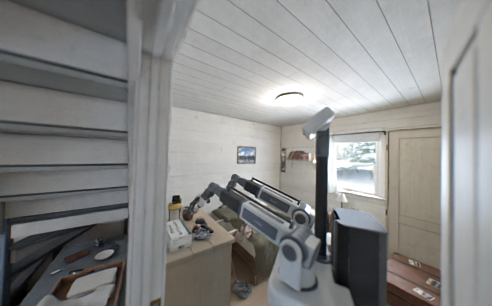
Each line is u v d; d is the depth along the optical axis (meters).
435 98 1.841
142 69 0.566
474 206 0.304
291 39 0.971
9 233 1.070
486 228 0.252
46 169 0.834
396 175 1.547
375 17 0.802
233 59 1.194
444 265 0.477
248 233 1.914
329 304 0.486
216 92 1.852
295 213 0.847
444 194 0.482
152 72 0.576
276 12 0.790
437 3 0.721
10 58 0.487
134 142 0.556
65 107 0.716
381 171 2.305
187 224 1.104
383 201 2.277
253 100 2.090
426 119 1.977
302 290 0.531
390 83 1.504
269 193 0.971
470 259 0.318
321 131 0.710
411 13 0.774
